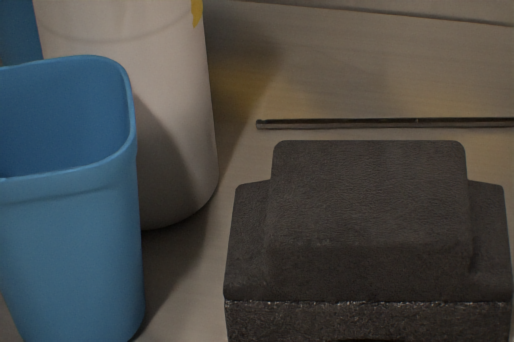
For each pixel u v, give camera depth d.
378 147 0.455
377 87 0.581
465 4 0.614
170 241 0.511
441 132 0.554
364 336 0.444
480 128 0.554
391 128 0.558
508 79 0.581
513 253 0.494
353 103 0.573
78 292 0.433
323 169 0.447
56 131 0.456
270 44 0.612
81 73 0.443
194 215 0.522
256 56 0.605
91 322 0.445
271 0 0.641
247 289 0.435
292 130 0.561
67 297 0.434
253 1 0.644
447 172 0.442
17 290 0.432
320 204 0.433
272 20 0.628
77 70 0.442
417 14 0.625
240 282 0.436
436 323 0.437
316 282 0.430
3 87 0.441
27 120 0.451
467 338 0.441
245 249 0.448
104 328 0.450
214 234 0.513
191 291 0.489
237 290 0.436
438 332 0.440
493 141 0.547
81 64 0.441
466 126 0.556
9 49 0.551
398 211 0.428
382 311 0.435
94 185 0.399
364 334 0.443
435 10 0.620
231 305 0.439
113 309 0.446
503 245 0.443
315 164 0.450
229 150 0.553
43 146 0.459
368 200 0.434
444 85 0.580
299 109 0.572
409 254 0.419
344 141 0.458
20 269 0.422
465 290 0.428
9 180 0.391
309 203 0.434
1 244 0.414
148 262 0.503
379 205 0.431
